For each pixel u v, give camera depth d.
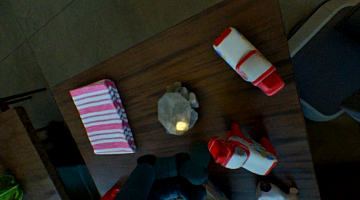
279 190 0.308
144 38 1.152
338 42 0.608
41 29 1.498
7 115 0.663
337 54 0.619
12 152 0.741
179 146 0.396
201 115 0.352
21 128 0.651
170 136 0.397
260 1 0.261
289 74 0.274
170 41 0.332
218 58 0.308
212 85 0.326
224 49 0.222
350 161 0.907
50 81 1.657
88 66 1.415
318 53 0.638
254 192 0.357
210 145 0.255
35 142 0.662
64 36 1.420
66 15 1.348
